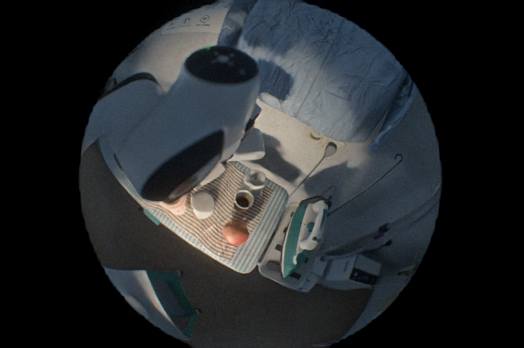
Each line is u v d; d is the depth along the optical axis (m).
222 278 1.261
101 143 0.595
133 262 1.079
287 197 0.714
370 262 1.004
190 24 0.414
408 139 0.433
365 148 0.581
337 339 0.978
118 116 0.131
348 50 0.281
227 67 0.131
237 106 0.157
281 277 0.587
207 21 0.400
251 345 0.942
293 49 0.346
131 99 0.135
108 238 1.062
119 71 0.762
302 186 0.926
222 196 0.653
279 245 0.637
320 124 0.493
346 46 0.273
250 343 0.958
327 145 0.637
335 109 0.431
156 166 0.136
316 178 0.833
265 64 0.416
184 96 0.128
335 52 0.304
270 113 0.675
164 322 0.378
